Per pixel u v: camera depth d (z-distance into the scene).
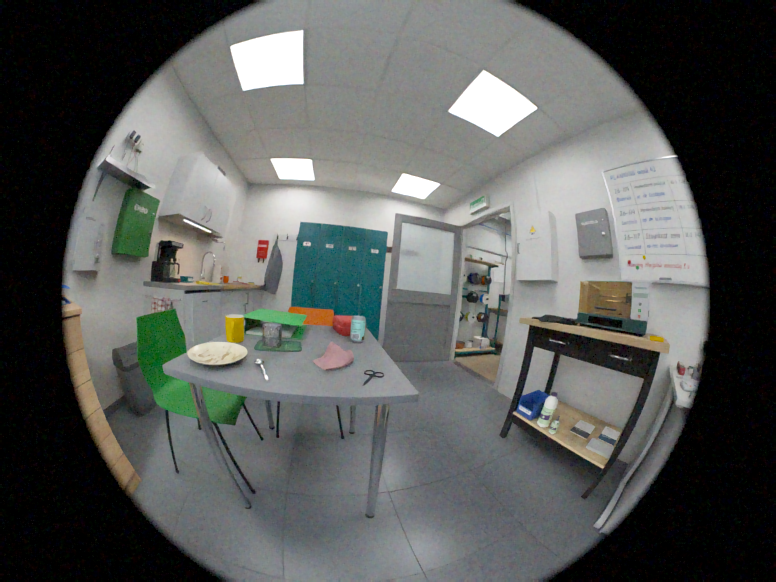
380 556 0.294
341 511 0.526
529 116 0.879
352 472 0.798
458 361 2.884
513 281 1.811
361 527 0.448
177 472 0.304
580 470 0.473
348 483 0.714
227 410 0.541
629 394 0.482
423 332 2.801
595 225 0.831
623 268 0.664
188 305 0.978
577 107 0.470
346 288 2.541
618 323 0.576
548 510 0.328
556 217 1.257
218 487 0.399
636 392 0.425
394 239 2.634
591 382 0.848
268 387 0.372
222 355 0.451
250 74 0.551
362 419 1.332
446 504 0.580
